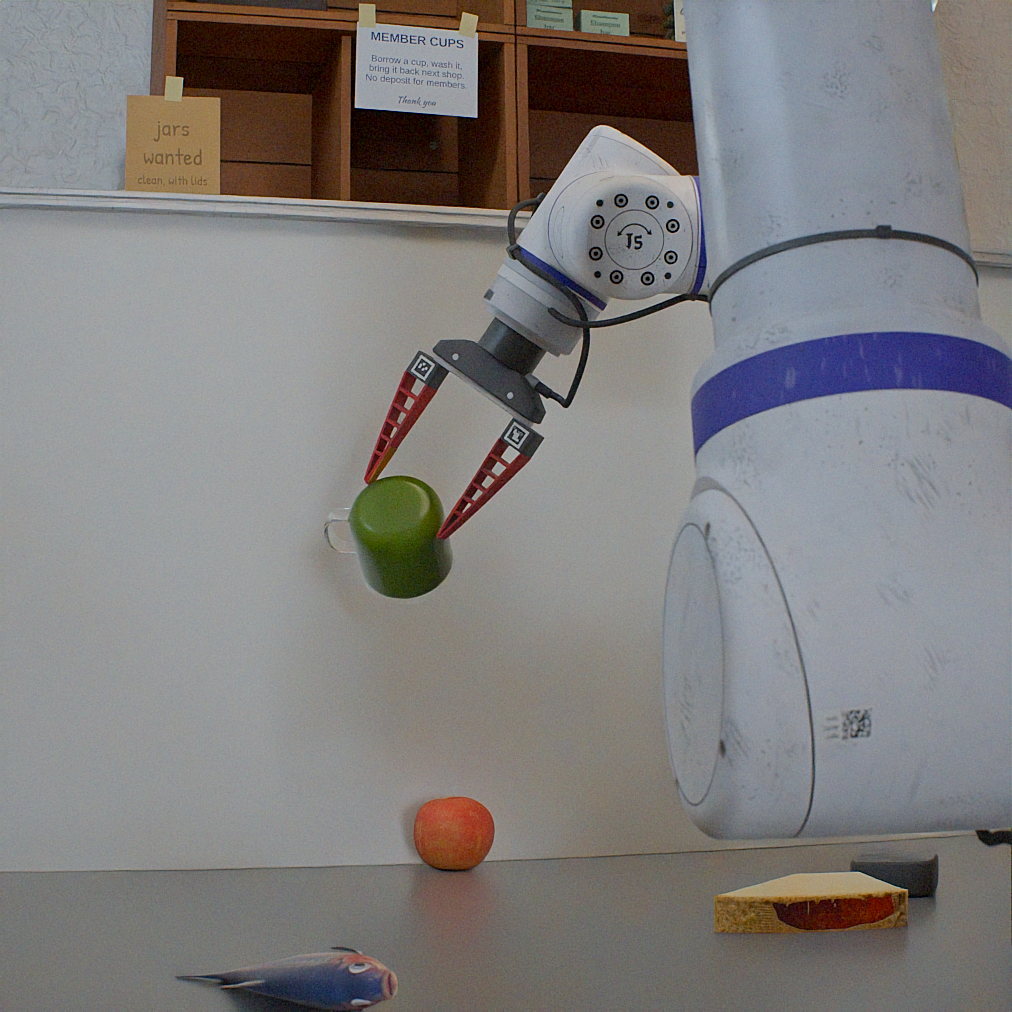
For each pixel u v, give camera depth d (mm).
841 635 724
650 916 1431
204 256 1914
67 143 2257
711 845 2003
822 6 837
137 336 1886
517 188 2154
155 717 1851
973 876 1640
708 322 2065
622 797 1980
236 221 1927
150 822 1839
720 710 739
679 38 2298
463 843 1813
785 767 730
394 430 1952
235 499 1897
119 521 1862
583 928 1366
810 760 729
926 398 762
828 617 726
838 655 723
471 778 1936
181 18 2058
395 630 1930
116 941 1294
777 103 830
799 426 769
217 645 1877
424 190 2365
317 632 1907
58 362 1860
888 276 793
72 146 2258
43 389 1853
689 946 1255
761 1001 1020
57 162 2251
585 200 1405
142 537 1867
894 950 1199
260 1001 1043
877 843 2031
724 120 853
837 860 1848
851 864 1520
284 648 1896
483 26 2157
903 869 1493
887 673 724
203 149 2047
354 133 2347
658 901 1533
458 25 2148
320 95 2269
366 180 2345
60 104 2259
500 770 1946
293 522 1912
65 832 1814
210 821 1856
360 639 1919
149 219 1901
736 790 737
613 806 1976
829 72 826
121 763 1837
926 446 754
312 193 2311
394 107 2113
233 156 2301
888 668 724
